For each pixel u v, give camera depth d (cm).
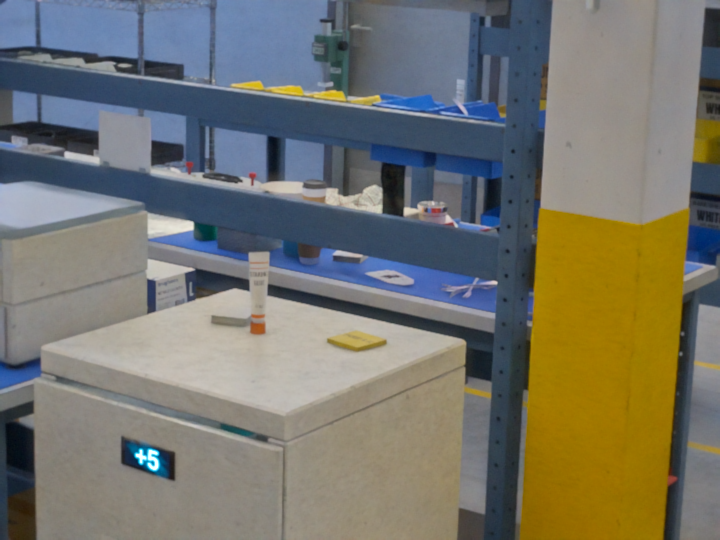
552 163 280.8
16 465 431.3
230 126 614.2
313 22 812.4
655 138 271.9
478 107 349.1
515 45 310.0
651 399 288.5
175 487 261.6
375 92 811.7
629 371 279.3
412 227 339.5
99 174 391.3
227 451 253.2
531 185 318.5
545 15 315.9
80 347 277.3
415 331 293.3
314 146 826.4
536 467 294.1
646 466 291.7
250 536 253.7
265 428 250.2
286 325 294.6
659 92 270.1
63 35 918.2
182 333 287.5
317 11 809.7
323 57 599.4
